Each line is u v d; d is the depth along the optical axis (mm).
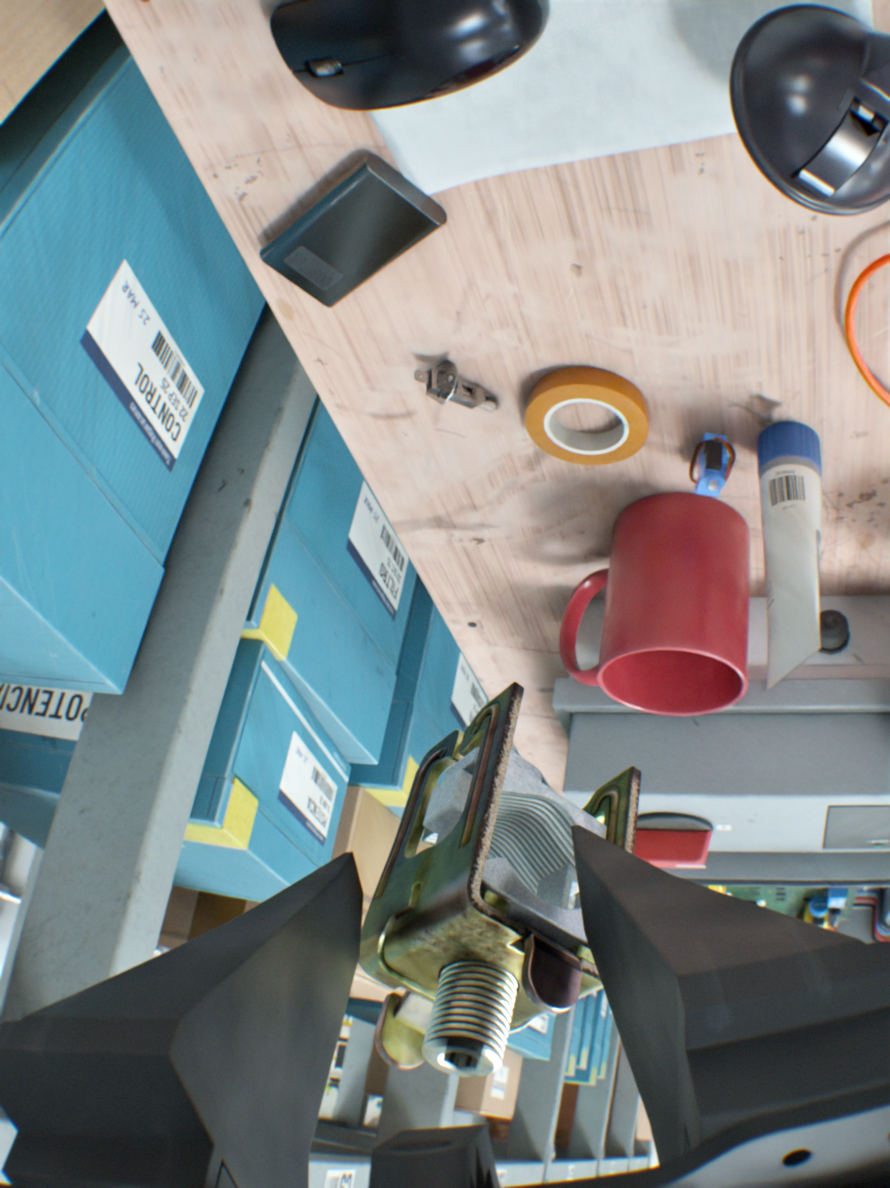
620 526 557
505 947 162
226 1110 112
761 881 628
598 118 349
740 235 385
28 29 339
